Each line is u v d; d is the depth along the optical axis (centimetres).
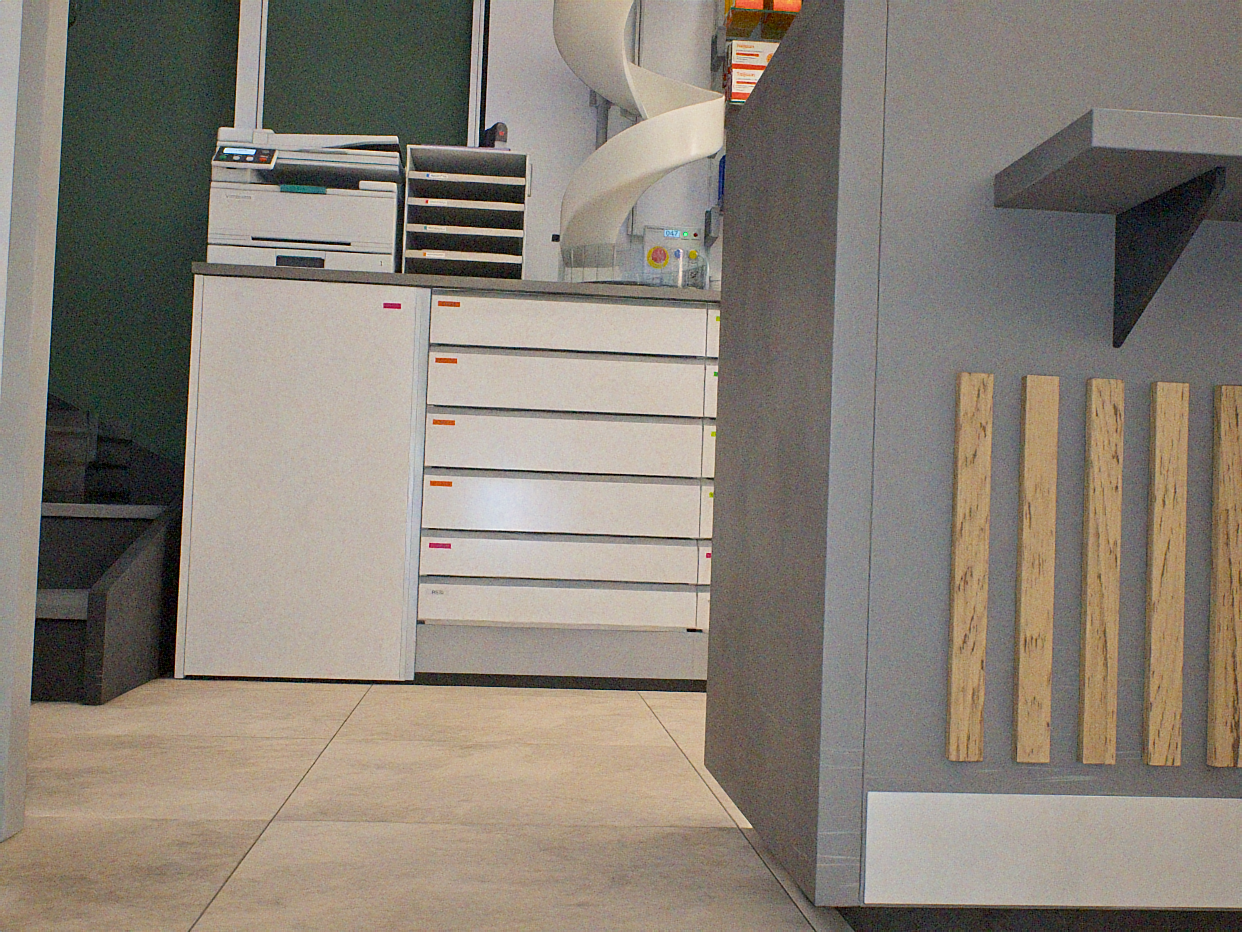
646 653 306.7
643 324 307.1
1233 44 121.8
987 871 116.8
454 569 301.2
